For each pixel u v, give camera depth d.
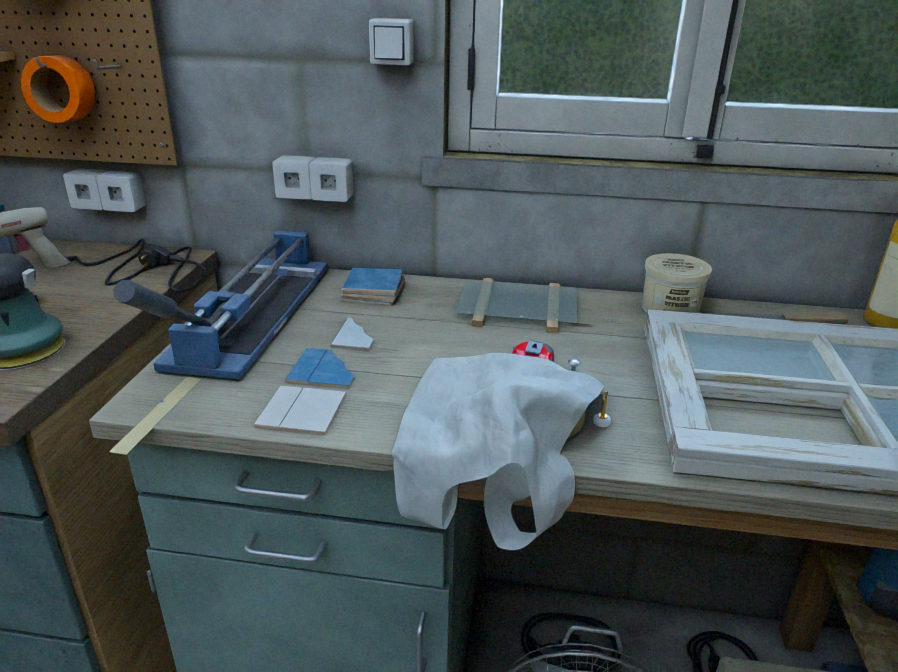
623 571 1.732
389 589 1.080
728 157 1.274
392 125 1.310
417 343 1.173
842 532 0.907
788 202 1.257
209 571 1.128
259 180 1.404
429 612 1.090
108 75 1.307
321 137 1.342
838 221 1.262
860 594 1.398
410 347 1.160
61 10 1.265
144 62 1.285
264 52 1.287
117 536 1.214
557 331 1.210
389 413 0.990
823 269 1.307
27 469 0.997
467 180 1.332
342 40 1.253
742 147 1.262
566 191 1.313
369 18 1.229
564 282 1.402
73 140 1.380
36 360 1.058
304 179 1.339
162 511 1.080
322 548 1.041
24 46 1.307
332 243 1.443
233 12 1.261
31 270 1.027
